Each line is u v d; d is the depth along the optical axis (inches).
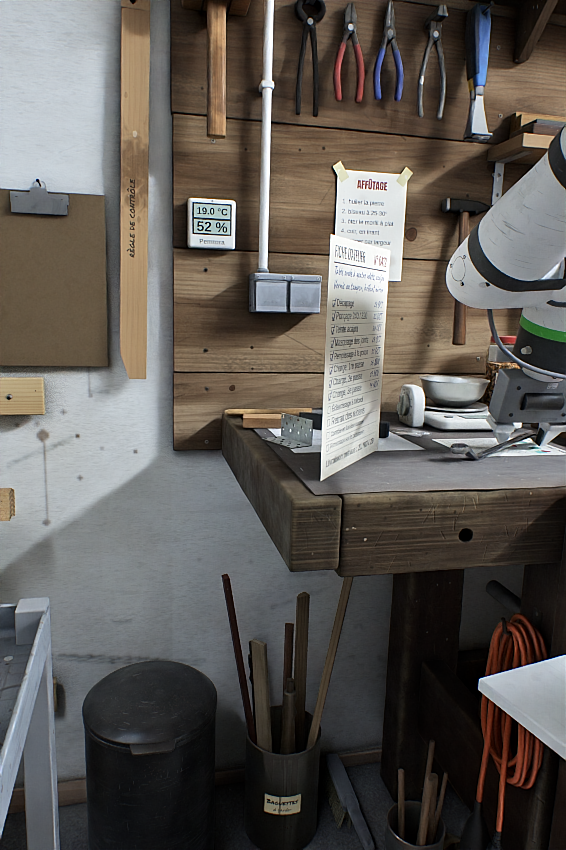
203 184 46.54
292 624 51.14
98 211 45.43
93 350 47.19
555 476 32.56
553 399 36.13
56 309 46.05
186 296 47.79
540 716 19.71
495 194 51.67
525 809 36.36
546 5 46.00
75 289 46.08
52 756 22.98
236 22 44.94
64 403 48.07
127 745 41.67
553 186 24.97
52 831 23.42
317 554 28.29
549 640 34.01
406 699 53.51
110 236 46.55
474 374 54.62
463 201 50.25
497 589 42.78
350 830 52.33
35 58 43.30
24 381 45.71
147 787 42.41
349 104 47.80
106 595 51.70
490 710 36.06
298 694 50.77
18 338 45.85
